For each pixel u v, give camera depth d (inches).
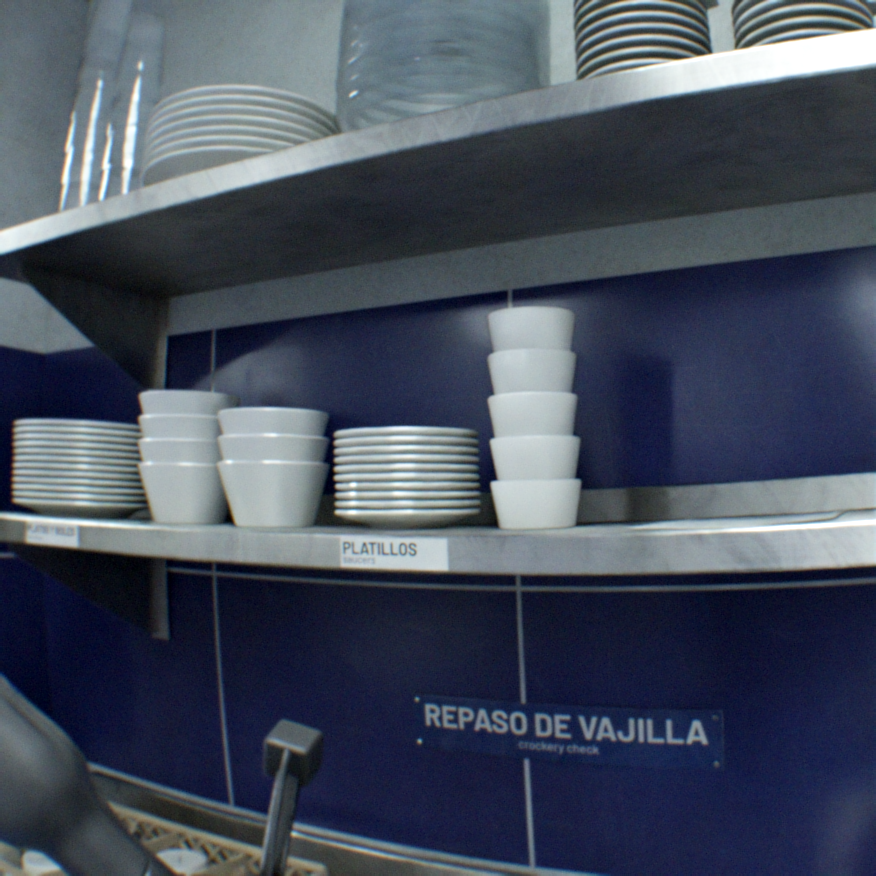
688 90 26.66
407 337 42.66
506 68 43.22
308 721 41.38
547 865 36.00
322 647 41.71
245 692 42.98
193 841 38.11
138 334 46.99
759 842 33.15
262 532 29.58
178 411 37.20
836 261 36.21
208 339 47.29
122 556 43.74
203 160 35.73
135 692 45.83
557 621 37.82
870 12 30.72
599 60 31.33
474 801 37.70
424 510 31.95
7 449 49.04
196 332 47.72
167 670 45.12
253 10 50.52
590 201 36.12
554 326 32.13
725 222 38.12
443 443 33.01
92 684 47.23
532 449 31.01
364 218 36.84
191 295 48.31
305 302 45.19
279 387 44.95
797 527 23.54
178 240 38.14
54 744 10.78
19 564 48.49
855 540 22.93
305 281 45.41
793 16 29.30
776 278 36.98
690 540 24.48
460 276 42.17
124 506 39.08
